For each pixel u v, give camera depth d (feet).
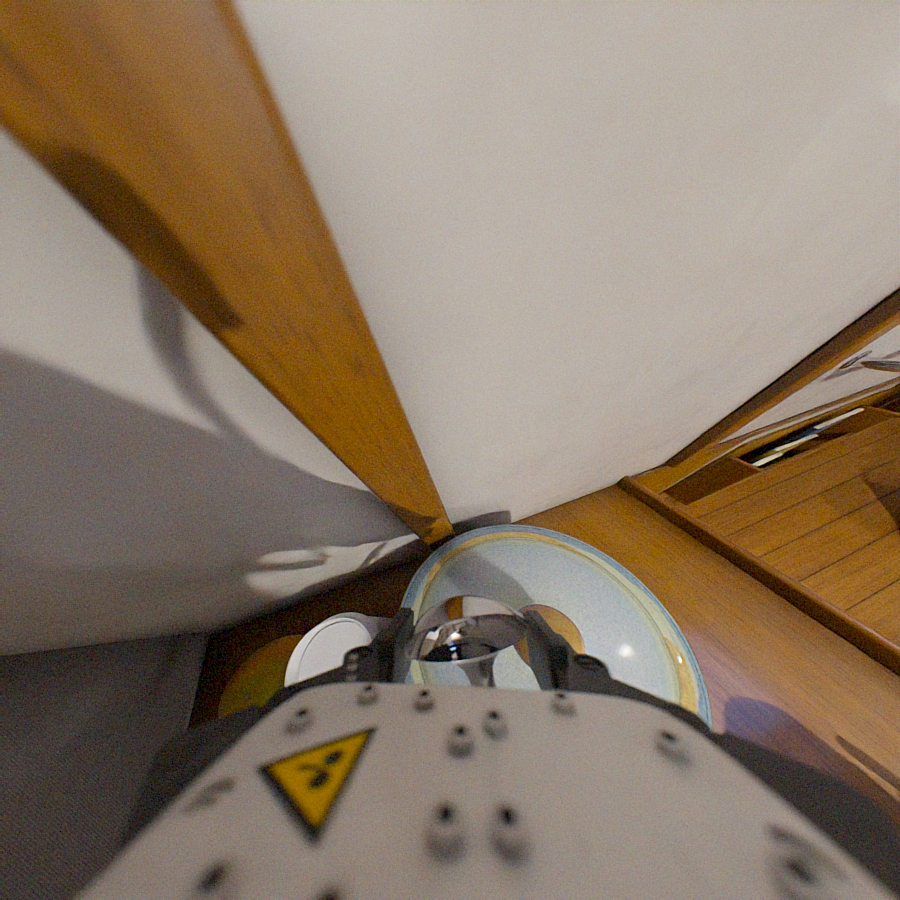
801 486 3.645
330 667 0.696
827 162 0.296
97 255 0.170
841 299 0.583
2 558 0.354
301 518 0.549
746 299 0.458
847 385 1.465
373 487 0.443
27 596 0.443
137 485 0.332
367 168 0.179
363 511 0.626
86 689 0.674
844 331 0.736
